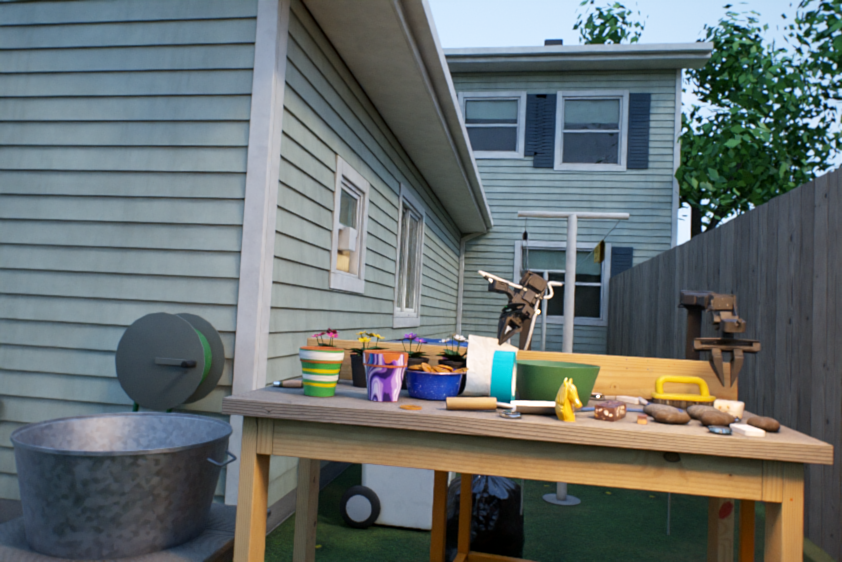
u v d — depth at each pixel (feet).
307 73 10.052
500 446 4.285
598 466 4.170
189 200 8.818
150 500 4.795
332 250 11.656
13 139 9.329
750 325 12.515
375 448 4.430
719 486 4.038
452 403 4.451
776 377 11.141
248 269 8.538
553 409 4.418
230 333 8.593
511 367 4.605
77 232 9.067
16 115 9.346
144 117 8.980
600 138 41.656
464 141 17.755
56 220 9.160
